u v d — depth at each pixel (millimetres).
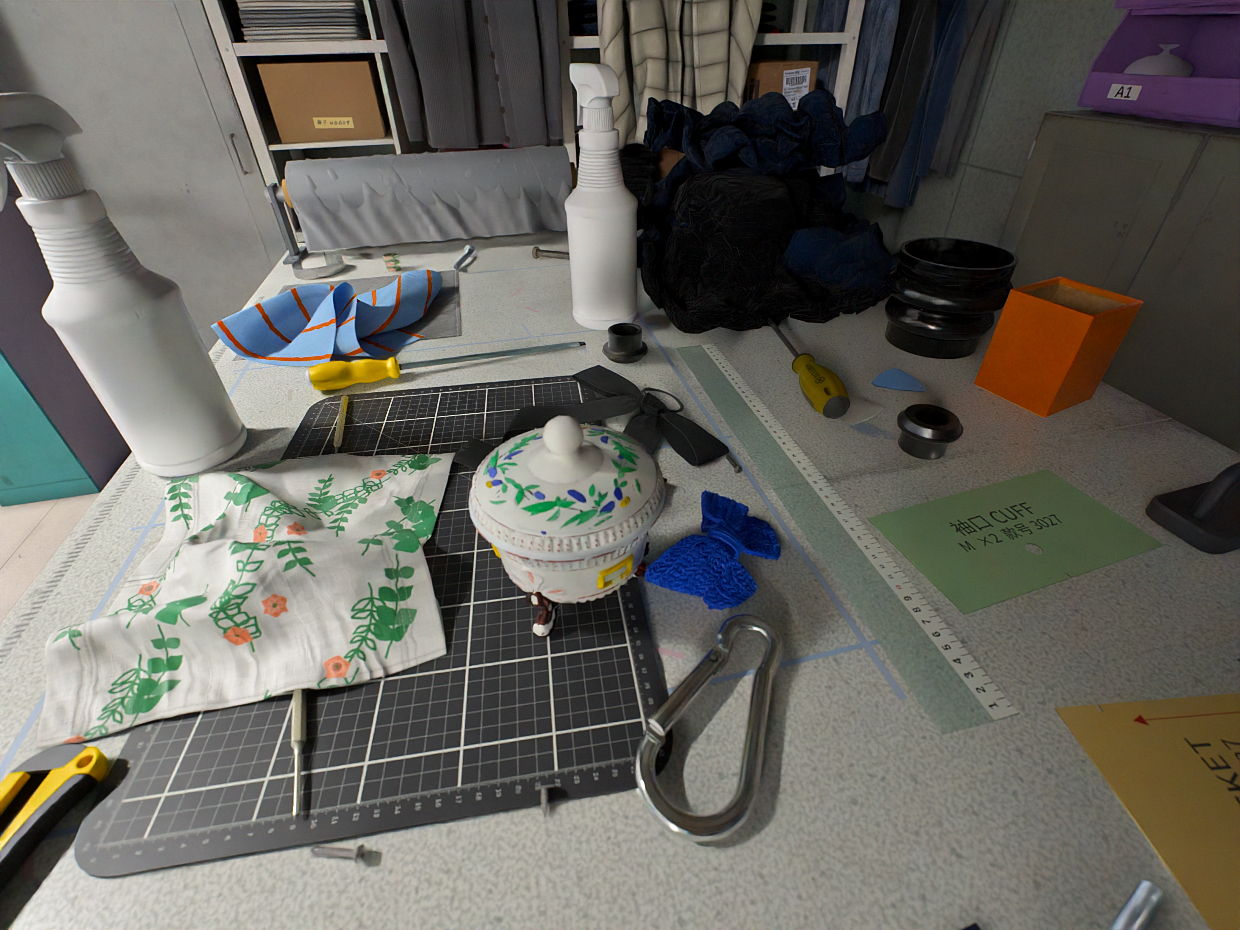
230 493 454
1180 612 379
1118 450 527
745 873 264
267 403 616
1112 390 615
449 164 985
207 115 1623
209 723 323
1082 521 450
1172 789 290
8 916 254
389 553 379
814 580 406
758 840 275
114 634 344
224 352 720
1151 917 241
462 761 305
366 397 618
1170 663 349
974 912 251
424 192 986
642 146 1989
